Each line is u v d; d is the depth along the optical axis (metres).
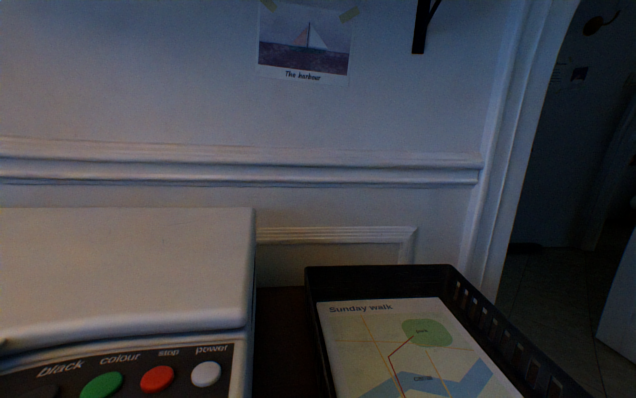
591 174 2.748
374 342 0.470
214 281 0.306
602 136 2.657
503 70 0.569
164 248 0.362
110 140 0.523
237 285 0.301
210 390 0.223
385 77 0.560
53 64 0.486
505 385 0.415
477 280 0.699
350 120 0.572
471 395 0.397
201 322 0.264
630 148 2.628
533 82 0.598
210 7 0.491
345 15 0.521
